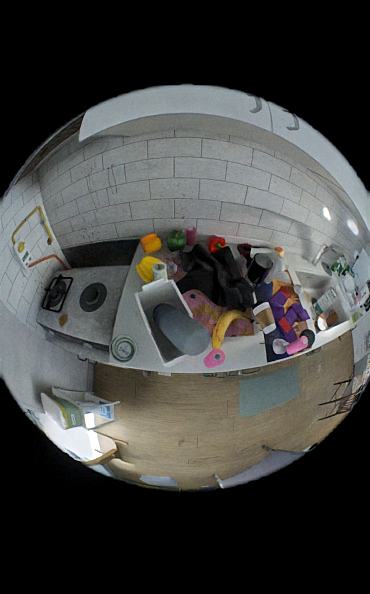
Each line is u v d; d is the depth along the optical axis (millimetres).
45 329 494
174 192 507
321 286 784
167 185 478
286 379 976
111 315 509
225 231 664
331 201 332
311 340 364
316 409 547
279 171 348
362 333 681
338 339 1098
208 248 642
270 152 280
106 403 667
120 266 854
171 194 514
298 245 669
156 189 491
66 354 707
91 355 528
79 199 454
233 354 407
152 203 546
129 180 439
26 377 183
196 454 535
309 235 589
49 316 468
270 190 445
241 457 411
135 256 646
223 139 283
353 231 376
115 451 381
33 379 245
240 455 443
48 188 303
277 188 426
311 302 810
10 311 220
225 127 171
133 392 958
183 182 468
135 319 469
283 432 525
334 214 390
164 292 468
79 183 380
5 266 170
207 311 493
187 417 842
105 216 572
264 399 889
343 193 132
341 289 575
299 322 459
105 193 469
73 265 830
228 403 916
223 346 423
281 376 1008
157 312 396
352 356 774
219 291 538
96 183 413
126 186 461
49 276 602
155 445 602
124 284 554
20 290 324
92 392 846
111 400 868
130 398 916
